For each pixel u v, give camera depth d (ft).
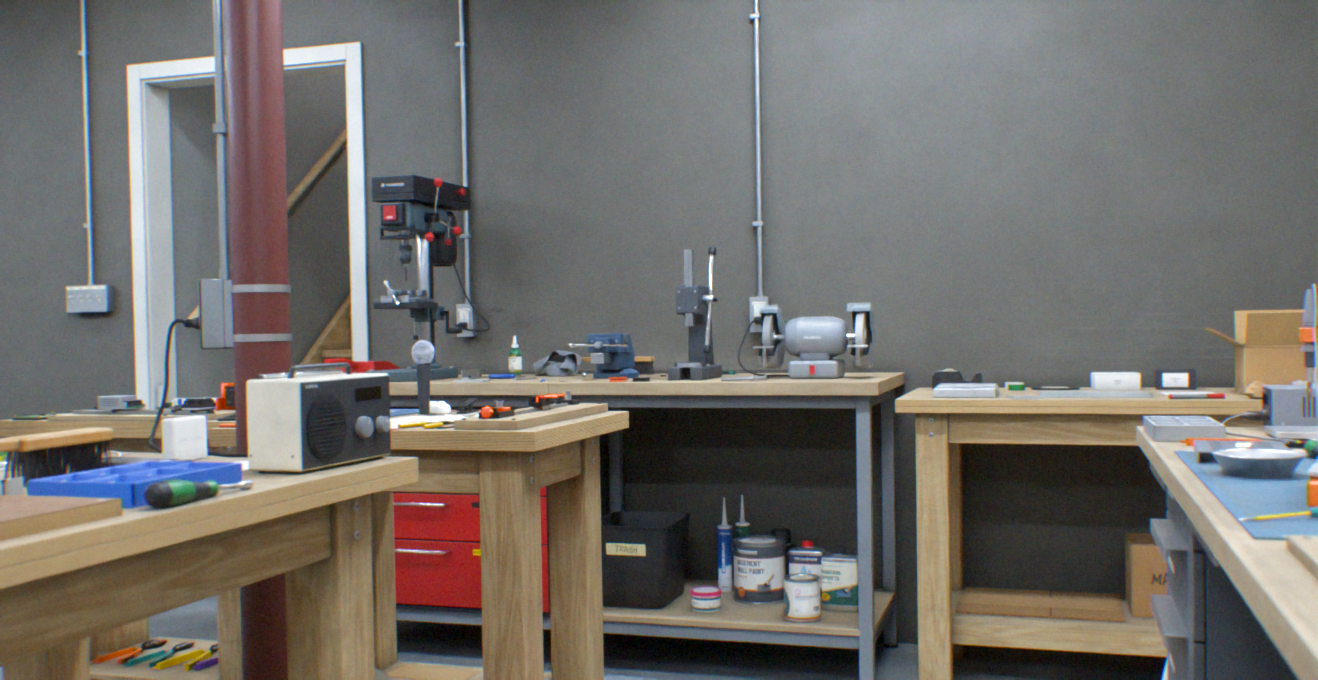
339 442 5.551
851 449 13.551
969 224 13.088
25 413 17.039
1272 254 12.206
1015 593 12.418
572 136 14.436
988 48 12.971
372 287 15.313
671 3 14.015
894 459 13.229
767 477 13.851
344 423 5.591
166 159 16.645
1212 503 4.497
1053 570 12.941
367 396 5.781
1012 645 11.476
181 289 17.007
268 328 6.560
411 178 13.242
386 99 15.170
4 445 4.963
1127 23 12.546
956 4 13.056
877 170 13.366
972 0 13.004
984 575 13.159
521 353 14.725
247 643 6.611
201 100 17.435
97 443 5.456
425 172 15.038
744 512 13.946
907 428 13.357
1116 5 12.572
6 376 17.120
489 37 14.720
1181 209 12.448
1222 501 4.493
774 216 13.731
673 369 12.312
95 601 4.227
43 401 16.937
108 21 16.403
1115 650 11.200
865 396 11.489
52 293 16.831
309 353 19.839
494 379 13.348
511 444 7.368
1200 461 5.744
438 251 14.215
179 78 16.084
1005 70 12.925
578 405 8.771
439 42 14.924
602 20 14.276
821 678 12.166
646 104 14.146
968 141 13.064
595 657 8.721
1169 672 7.514
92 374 16.668
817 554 12.700
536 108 14.564
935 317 13.228
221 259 6.718
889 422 13.171
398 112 15.125
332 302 20.569
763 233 13.775
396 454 7.831
